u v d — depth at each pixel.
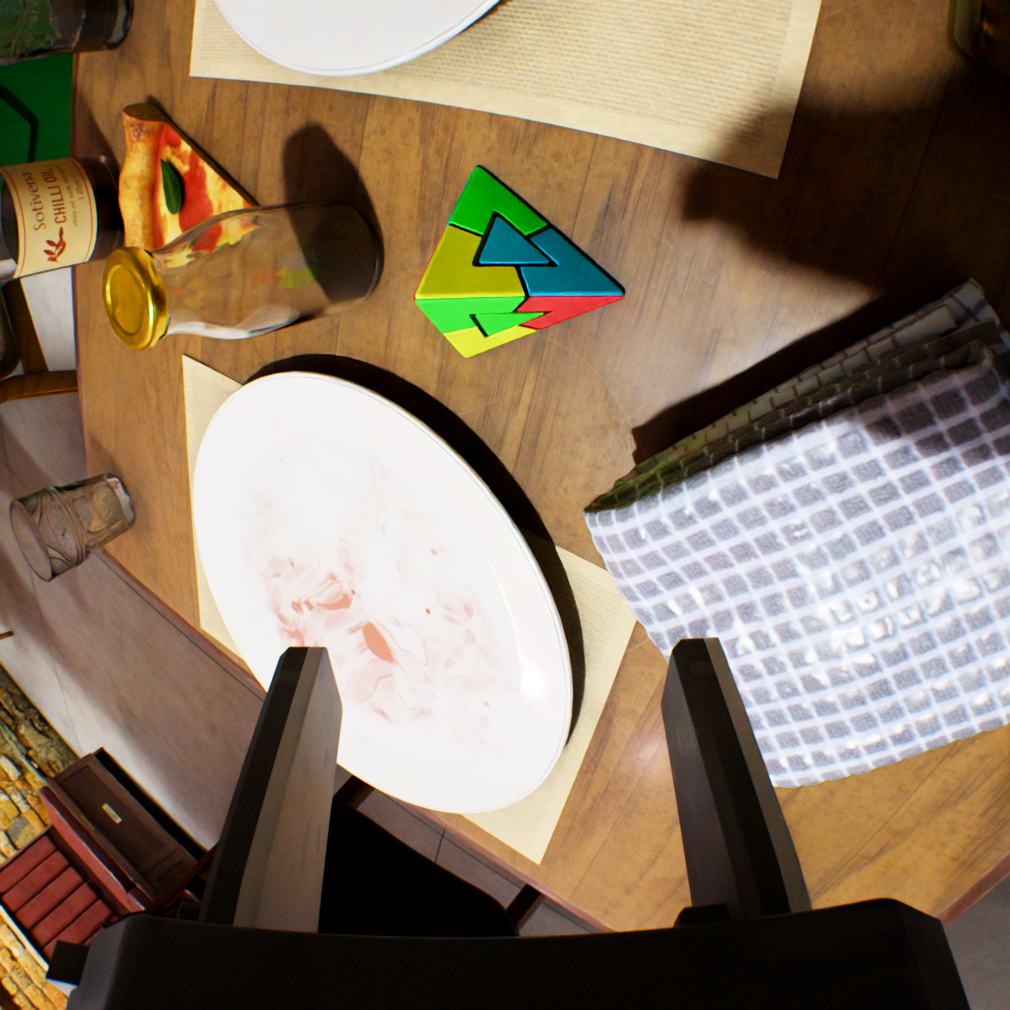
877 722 0.248
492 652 0.430
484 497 0.373
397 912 0.839
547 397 0.355
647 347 0.317
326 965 0.069
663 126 0.275
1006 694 0.222
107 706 3.209
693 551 0.262
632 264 0.306
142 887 2.954
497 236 0.303
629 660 0.388
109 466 0.633
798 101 0.245
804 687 0.258
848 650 0.244
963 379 0.185
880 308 0.259
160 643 2.507
